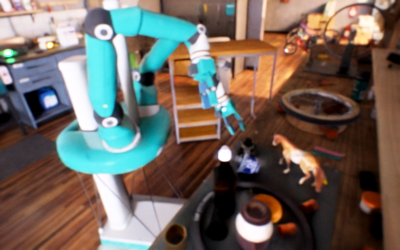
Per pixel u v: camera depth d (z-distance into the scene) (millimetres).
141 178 2112
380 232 651
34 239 1627
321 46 2676
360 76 1331
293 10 7458
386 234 311
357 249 637
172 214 1505
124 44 908
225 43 2435
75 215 1789
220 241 672
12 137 2820
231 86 3943
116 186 1296
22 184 2107
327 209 750
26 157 2449
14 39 2637
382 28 1984
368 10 6444
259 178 885
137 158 925
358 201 776
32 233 1668
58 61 2967
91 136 1022
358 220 714
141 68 1124
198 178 2083
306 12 7285
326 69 1914
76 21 3626
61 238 1625
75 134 1043
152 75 1165
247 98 3501
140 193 1957
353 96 1396
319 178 770
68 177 2162
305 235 656
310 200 751
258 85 3934
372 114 1234
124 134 876
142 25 635
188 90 2657
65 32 3023
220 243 667
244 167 867
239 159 893
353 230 686
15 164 2355
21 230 1693
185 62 2122
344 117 1052
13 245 1594
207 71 702
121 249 1379
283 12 7644
